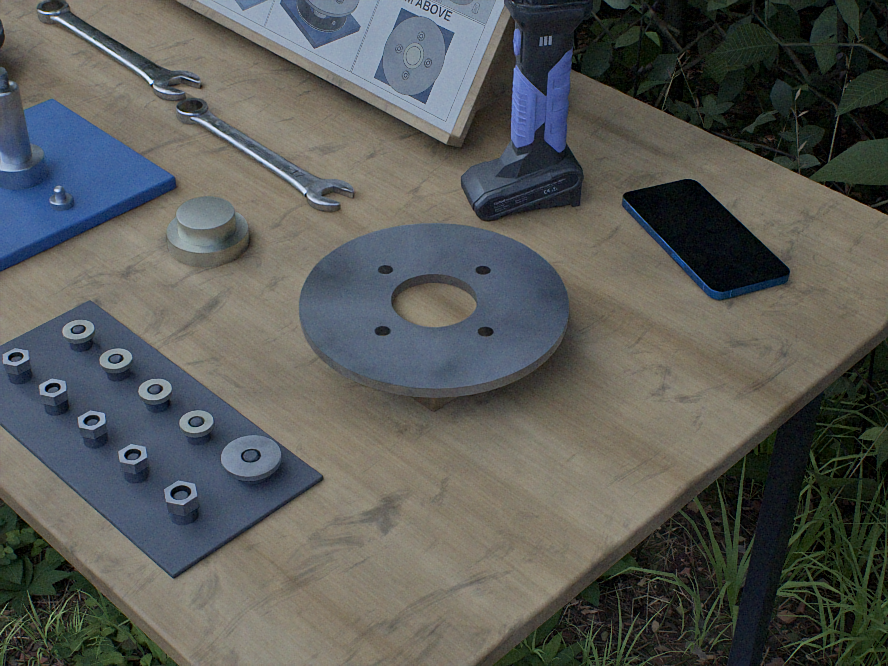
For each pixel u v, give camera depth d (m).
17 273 1.095
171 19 1.423
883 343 1.906
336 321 0.993
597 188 1.196
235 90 1.315
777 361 1.025
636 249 1.129
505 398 0.991
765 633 1.460
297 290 1.083
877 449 1.729
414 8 1.250
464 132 1.219
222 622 0.836
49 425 0.958
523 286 1.027
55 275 1.094
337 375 1.007
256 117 1.279
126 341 1.027
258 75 1.338
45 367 1.004
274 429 0.964
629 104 1.304
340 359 0.962
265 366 1.014
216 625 0.834
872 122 2.530
